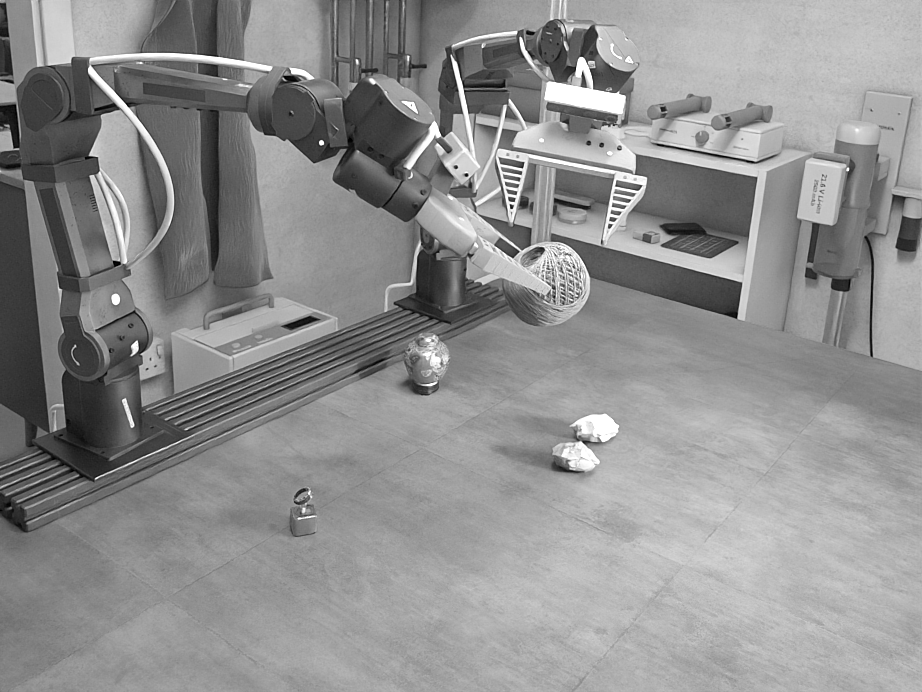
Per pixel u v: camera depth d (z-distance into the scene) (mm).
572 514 1051
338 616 867
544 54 1151
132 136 2067
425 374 1284
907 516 1093
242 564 930
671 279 2465
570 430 1239
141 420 1075
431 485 1089
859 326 2199
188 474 1078
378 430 1205
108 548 940
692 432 1256
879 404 1377
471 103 1382
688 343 1553
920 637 892
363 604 885
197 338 2176
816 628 895
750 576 965
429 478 1104
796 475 1166
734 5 2207
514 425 1242
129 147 2067
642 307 1701
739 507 1088
